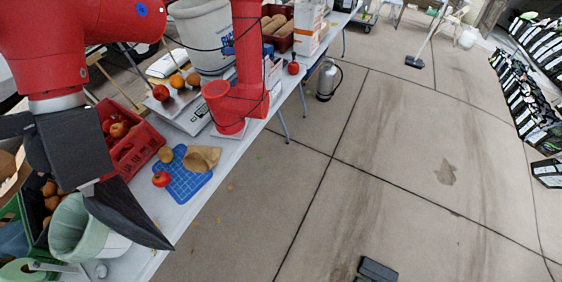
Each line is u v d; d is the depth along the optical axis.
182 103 0.767
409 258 1.069
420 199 1.290
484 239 1.067
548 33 1.259
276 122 1.791
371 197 1.323
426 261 1.047
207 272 1.078
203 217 1.283
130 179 0.675
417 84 2.097
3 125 0.093
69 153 0.142
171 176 0.680
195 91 0.812
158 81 1.835
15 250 0.393
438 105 1.876
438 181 1.363
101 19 0.148
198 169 0.691
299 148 1.603
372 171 1.446
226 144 0.762
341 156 1.540
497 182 1.309
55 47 0.109
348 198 1.328
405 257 1.075
